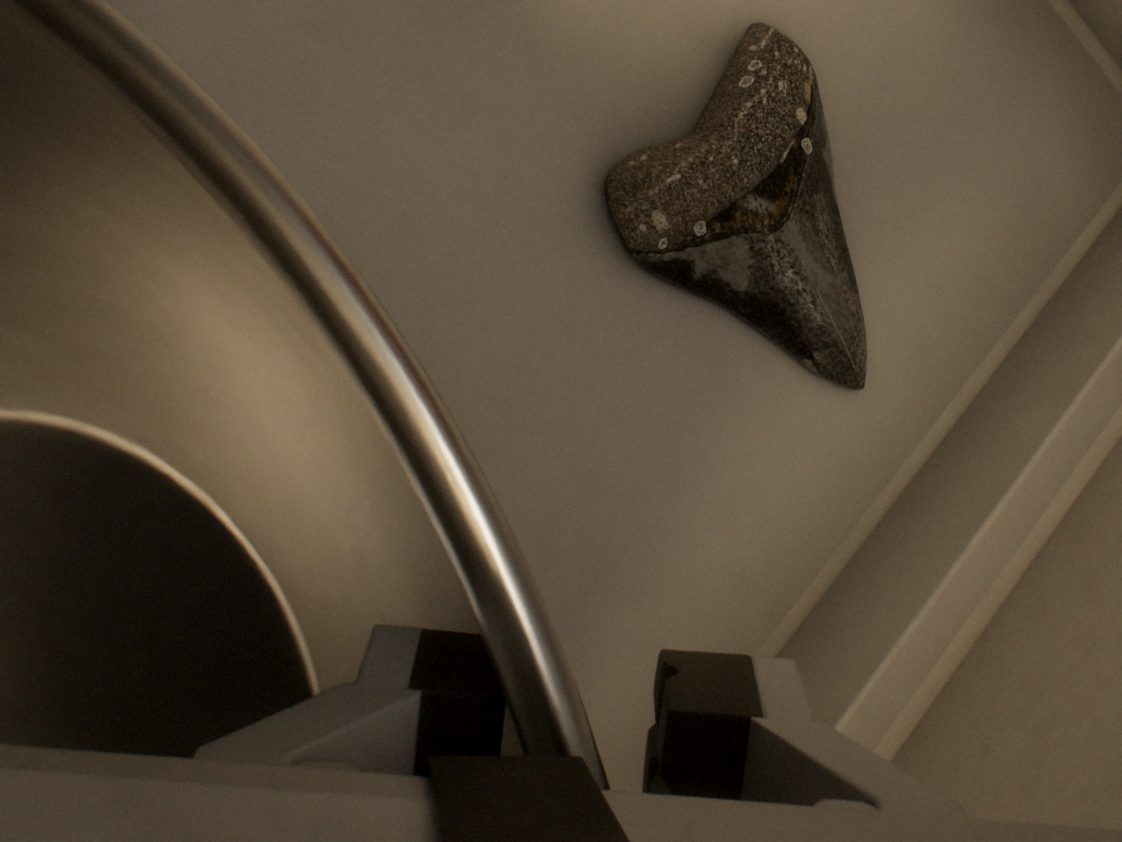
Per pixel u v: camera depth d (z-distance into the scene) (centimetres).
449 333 49.0
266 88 47.3
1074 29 61.4
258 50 47.3
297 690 28.8
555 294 50.7
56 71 19.9
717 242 51.6
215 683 29.1
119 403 28.8
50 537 29.6
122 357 27.8
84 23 15.8
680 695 16.2
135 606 29.4
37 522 29.7
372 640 16.5
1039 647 46.5
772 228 52.2
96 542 29.5
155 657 29.3
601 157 51.9
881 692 47.7
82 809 11.3
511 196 50.4
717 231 51.4
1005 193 59.1
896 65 57.5
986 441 54.0
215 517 29.1
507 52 50.8
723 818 12.3
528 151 50.8
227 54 46.8
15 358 28.8
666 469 51.8
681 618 51.5
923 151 57.7
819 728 15.9
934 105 58.1
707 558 52.1
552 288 50.7
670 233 51.0
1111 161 61.6
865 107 56.7
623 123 52.4
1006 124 59.5
